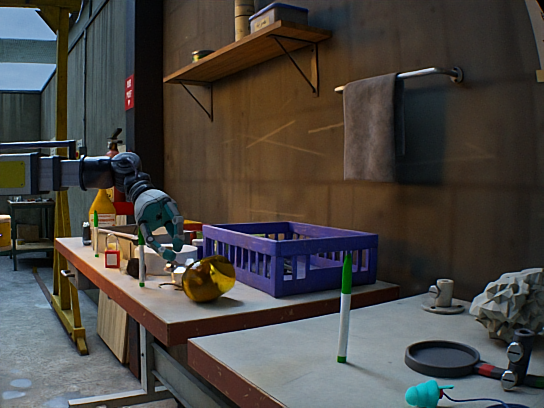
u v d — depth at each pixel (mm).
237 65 1547
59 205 3164
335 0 1153
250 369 562
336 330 697
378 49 1034
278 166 1448
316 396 478
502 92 734
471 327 653
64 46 3100
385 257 1053
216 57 1443
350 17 1109
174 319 778
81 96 4119
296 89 1343
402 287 1004
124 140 2932
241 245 1030
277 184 1456
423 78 919
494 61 741
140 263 1013
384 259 1056
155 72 2285
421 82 925
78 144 4256
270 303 870
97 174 1060
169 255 924
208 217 1903
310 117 1292
